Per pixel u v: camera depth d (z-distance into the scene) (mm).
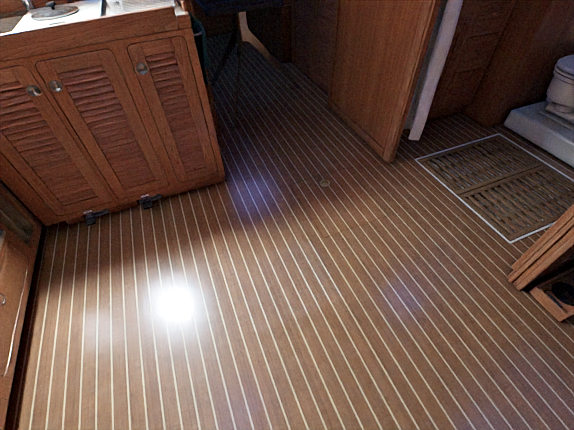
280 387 1063
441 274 1339
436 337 1155
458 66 1874
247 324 1224
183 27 1138
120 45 1106
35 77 1074
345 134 2115
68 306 1308
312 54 2569
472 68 1931
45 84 1101
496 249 1415
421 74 1605
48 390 1081
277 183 1796
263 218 1611
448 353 1114
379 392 1038
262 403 1031
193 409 1027
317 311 1249
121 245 1527
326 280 1344
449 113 2235
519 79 1870
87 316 1273
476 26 1709
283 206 1665
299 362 1117
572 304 1204
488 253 1402
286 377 1084
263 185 1789
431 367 1084
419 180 1763
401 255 1416
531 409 979
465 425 961
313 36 2451
